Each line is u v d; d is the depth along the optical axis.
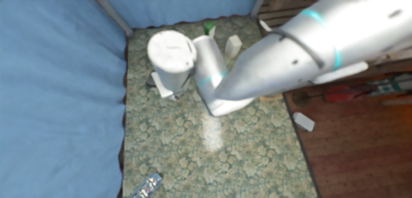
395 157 1.286
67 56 0.466
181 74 0.197
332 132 1.371
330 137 1.357
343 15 0.097
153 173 0.618
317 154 1.312
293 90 1.523
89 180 0.478
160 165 0.643
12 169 0.292
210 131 0.686
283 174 0.618
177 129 0.693
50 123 0.378
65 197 0.391
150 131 0.694
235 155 0.648
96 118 0.544
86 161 0.477
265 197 0.592
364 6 0.089
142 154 0.660
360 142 1.335
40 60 0.368
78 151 0.443
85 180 0.464
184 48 0.188
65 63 0.444
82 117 0.483
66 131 0.414
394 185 1.216
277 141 0.663
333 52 0.107
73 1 0.522
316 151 1.320
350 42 0.099
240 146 0.660
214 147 0.662
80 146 0.448
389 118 1.400
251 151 0.652
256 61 0.150
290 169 0.623
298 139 0.666
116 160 0.638
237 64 0.178
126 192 0.612
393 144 1.327
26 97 0.327
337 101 1.342
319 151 1.320
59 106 0.404
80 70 0.495
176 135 0.684
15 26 0.341
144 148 0.669
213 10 0.845
